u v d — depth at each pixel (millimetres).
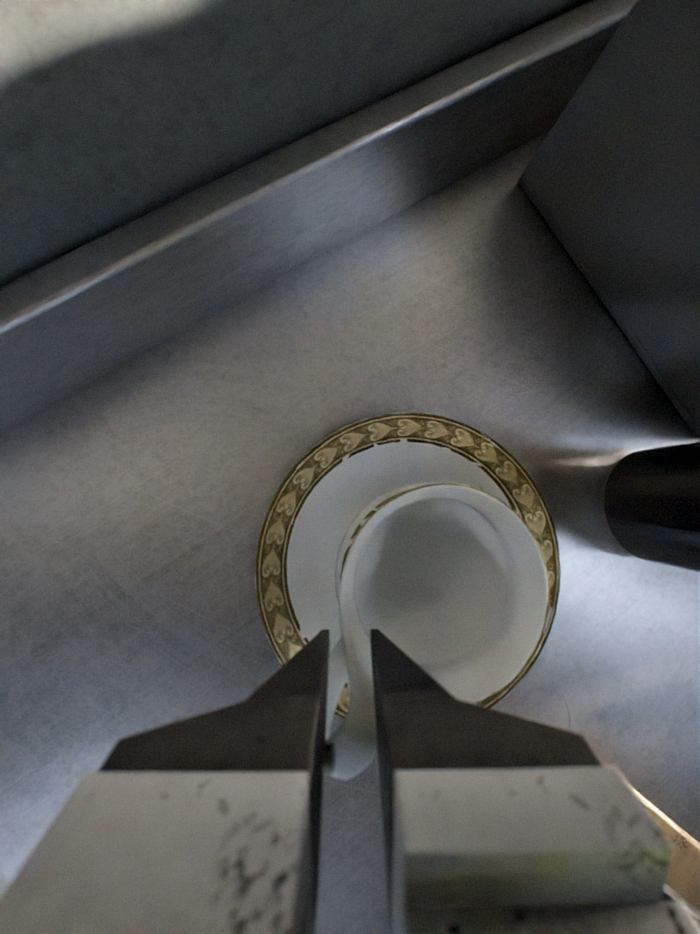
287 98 136
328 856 177
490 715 74
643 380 223
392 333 209
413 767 62
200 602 183
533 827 51
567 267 226
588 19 173
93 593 178
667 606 209
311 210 171
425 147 178
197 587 184
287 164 148
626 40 150
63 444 184
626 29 148
